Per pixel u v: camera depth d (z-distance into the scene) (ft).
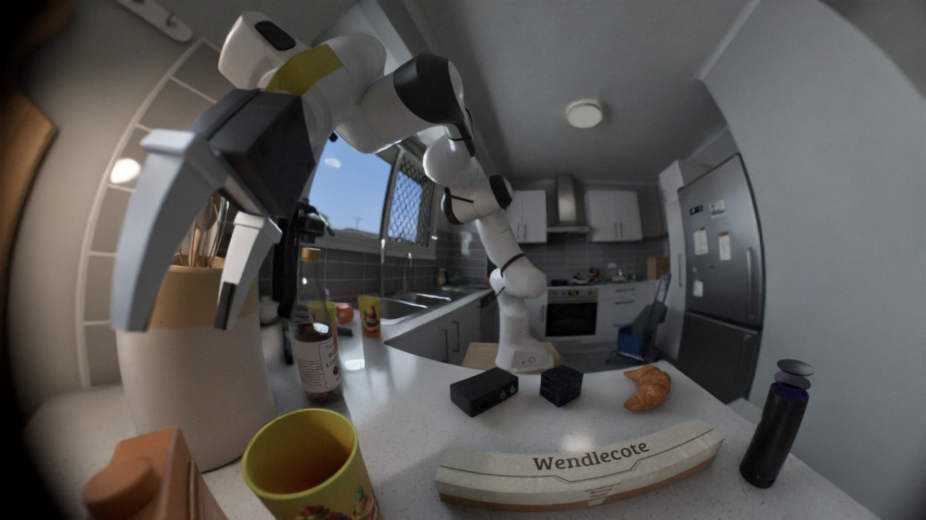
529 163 8.128
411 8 1.681
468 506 0.195
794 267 0.910
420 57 0.465
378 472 0.242
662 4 1.239
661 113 3.977
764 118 1.166
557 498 0.195
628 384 0.861
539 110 4.876
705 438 0.204
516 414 0.732
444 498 0.205
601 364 5.177
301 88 0.225
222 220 0.719
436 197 6.756
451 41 2.616
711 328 2.557
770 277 1.325
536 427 0.620
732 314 2.058
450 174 1.311
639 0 1.338
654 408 0.564
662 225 8.339
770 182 1.335
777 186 1.208
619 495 0.172
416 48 2.250
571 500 0.187
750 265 1.822
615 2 1.521
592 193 8.232
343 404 0.514
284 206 0.263
